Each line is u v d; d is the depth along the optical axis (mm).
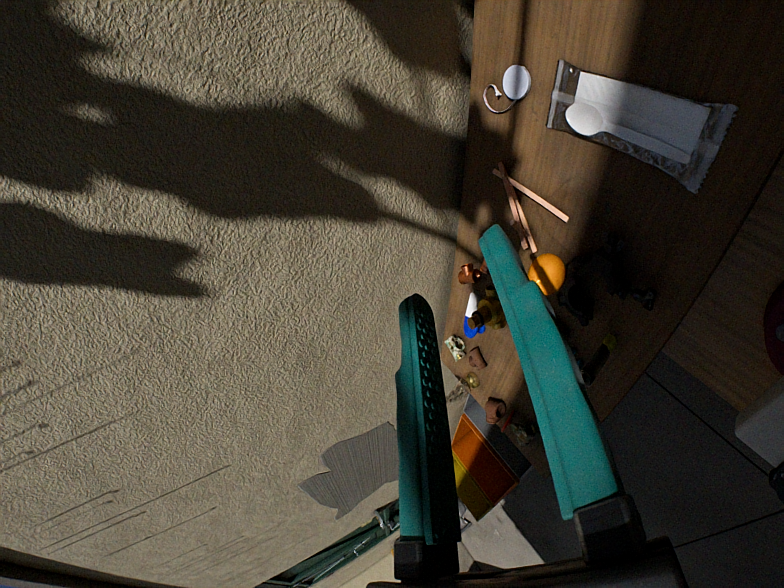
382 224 539
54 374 297
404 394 109
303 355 588
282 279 476
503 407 656
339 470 966
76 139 218
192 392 470
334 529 1369
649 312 300
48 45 164
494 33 372
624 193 293
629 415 1007
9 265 215
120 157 257
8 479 294
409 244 604
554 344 70
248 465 668
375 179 483
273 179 388
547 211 414
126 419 407
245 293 447
